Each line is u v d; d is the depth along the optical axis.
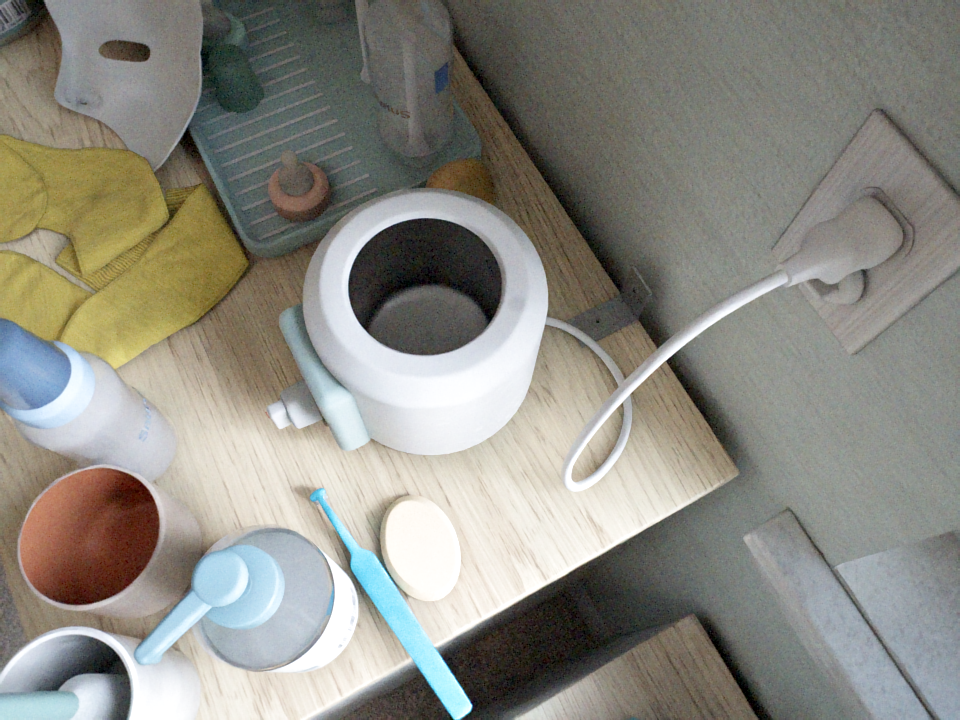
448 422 0.445
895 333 0.365
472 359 0.415
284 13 0.680
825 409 0.443
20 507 0.516
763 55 0.363
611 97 0.507
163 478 0.526
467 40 0.692
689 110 0.435
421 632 0.476
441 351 0.513
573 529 0.521
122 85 0.626
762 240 0.427
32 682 0.402
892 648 0.493
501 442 0.542
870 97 0.318
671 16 0.413
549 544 0.516
